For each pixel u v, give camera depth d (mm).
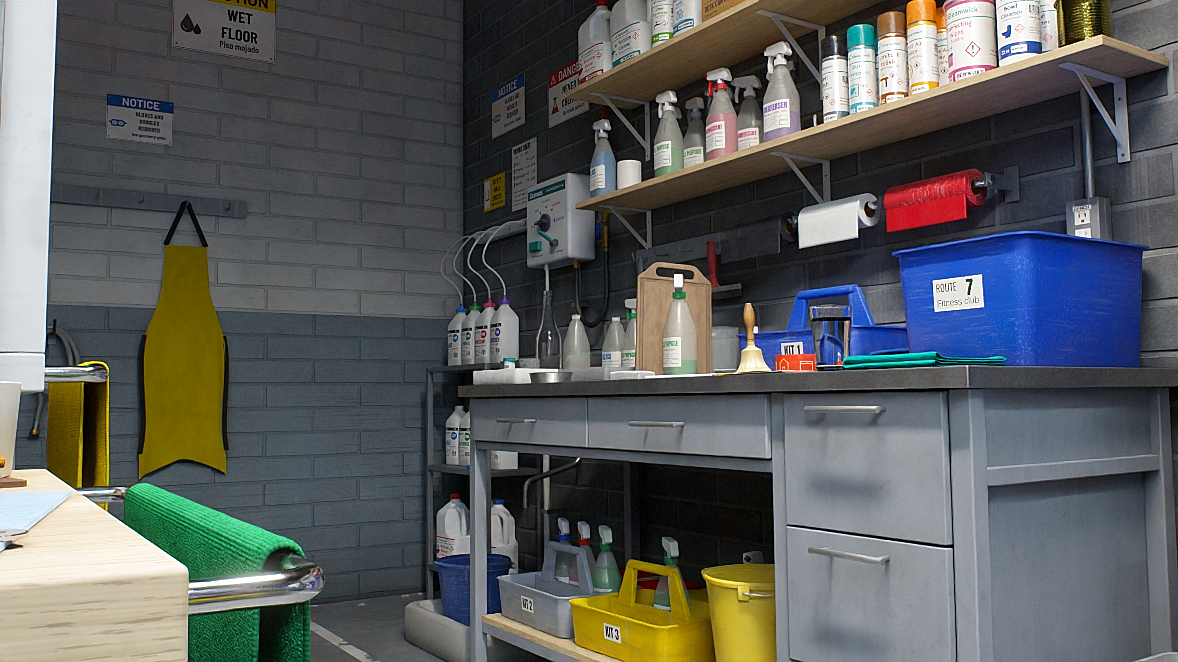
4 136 878
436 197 4610
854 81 2379
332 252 4325
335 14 4404
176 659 325
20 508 481
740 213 3032
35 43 896
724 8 2733
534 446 2755
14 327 872
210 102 4086
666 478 3304
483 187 4515
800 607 1863
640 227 3473
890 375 1677
